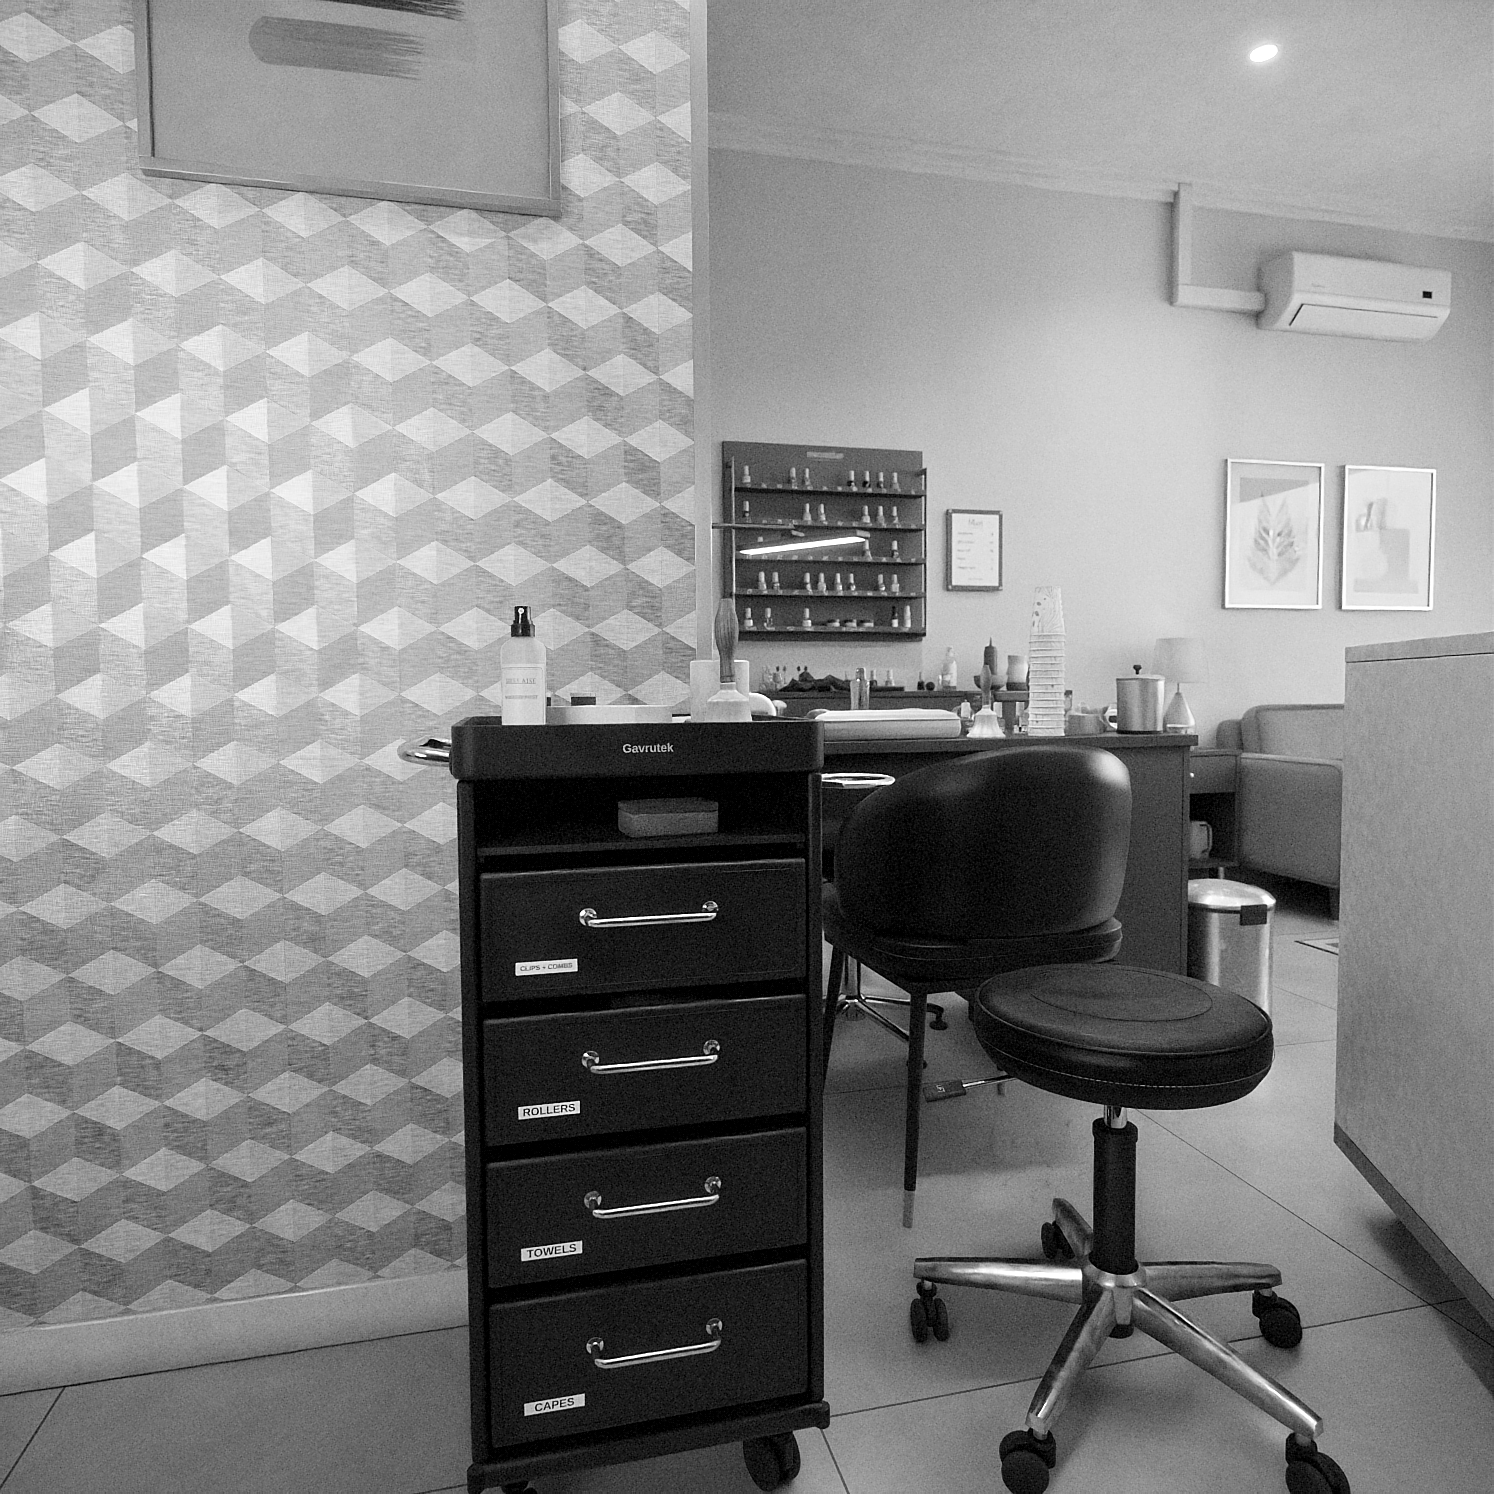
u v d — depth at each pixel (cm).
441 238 128.8
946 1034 248.5
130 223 120.5
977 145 379.6
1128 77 338.0
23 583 119.7
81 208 119.2
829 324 378.2
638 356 135.5
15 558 119.4
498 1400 95.8
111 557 121.8
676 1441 100.2
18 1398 122.3
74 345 119.7
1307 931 349.9
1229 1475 108.9
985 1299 140.6
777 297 373.0
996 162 386.0
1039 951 162.3
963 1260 132.0
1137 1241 155.0
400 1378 125.3
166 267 121.6
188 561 123.8
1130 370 408.9
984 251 391.4
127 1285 126.2
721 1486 107.9
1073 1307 138.6
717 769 97.4
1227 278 417.4
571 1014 95.8
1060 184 395.7
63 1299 124.5
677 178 135.5
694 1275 100.1
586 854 130.1
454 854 133.0
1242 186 408.5
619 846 97.1
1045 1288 126.9
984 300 392.4
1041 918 157.4
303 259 125.2
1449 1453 111.8
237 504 124.8
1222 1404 119.7
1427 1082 134.3
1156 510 414.9
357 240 126.5
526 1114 95.0
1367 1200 166.8
